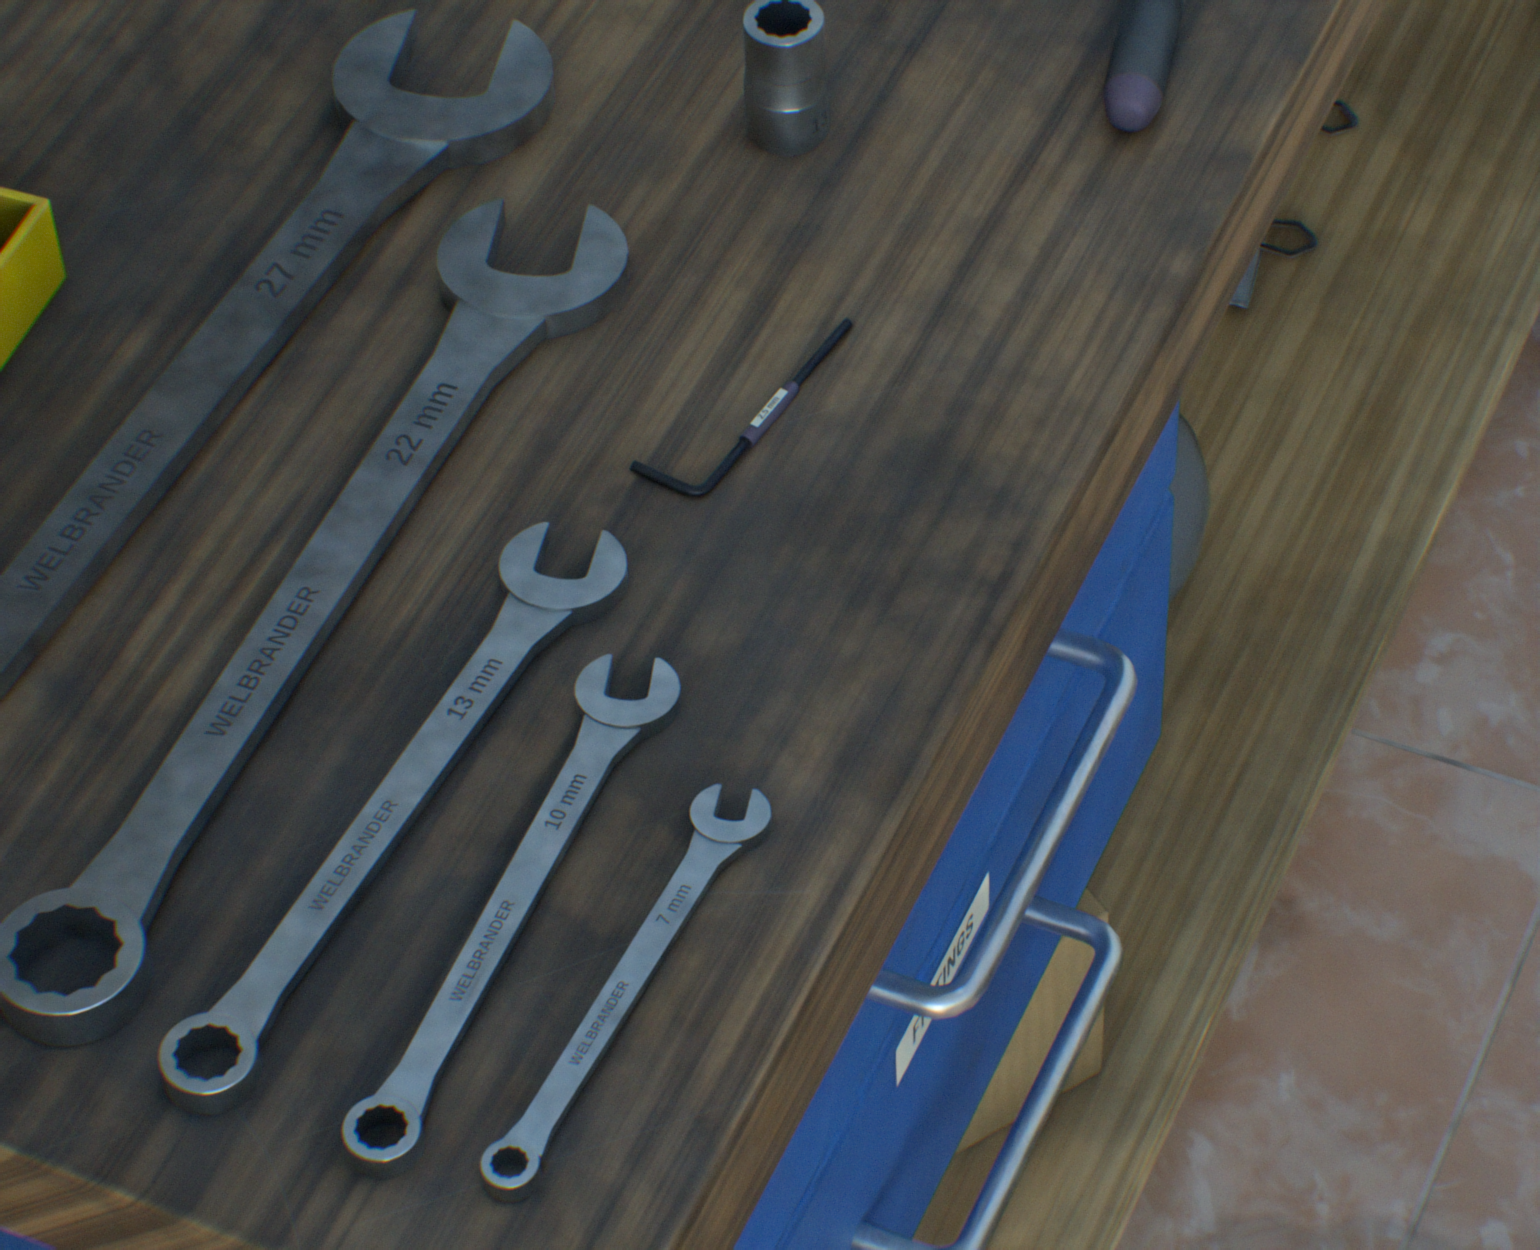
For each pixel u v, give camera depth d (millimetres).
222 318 1020
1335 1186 1870
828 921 905
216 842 921
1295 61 1093
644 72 1093
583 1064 875
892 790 929
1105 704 1144
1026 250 1045
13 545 982
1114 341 1023
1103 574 1235
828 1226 1150
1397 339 1951
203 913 908
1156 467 1261
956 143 1073
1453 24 2102
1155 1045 1681
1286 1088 1906
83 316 1034
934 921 1163
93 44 1104
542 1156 860
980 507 987
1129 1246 1850
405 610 967
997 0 1111
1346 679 1811
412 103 1071
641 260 1045
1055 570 988
